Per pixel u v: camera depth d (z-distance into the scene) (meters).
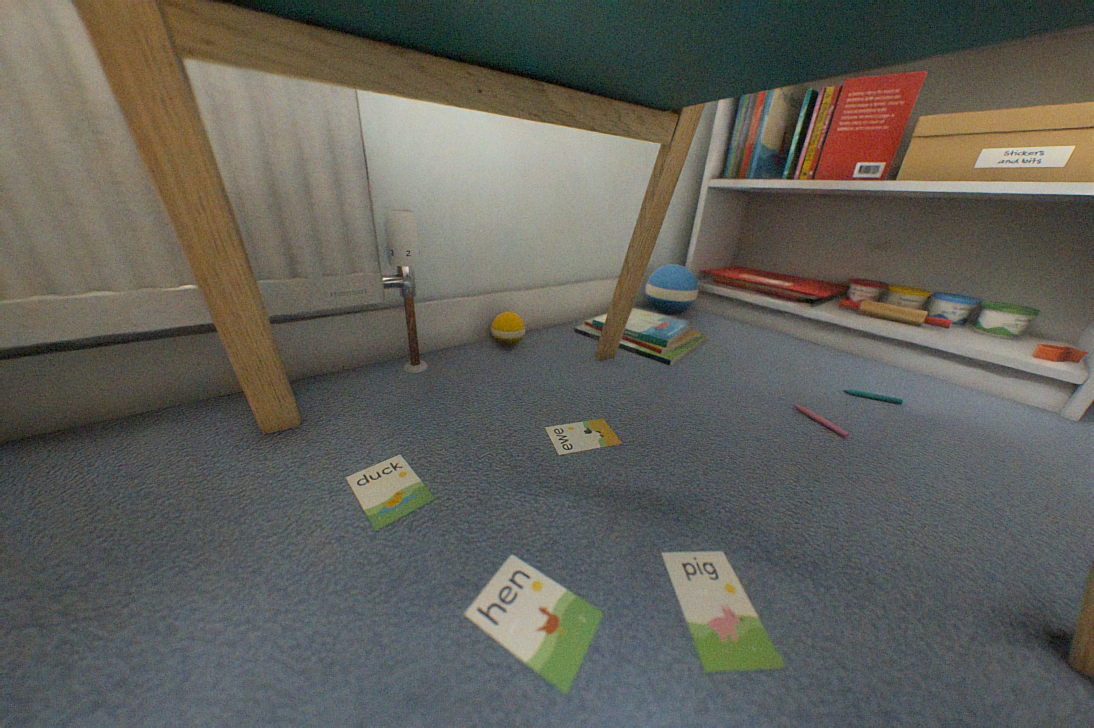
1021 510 0.397
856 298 0.898
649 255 0.584
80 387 0.423
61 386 0.413
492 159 0.654
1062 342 0.726
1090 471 0.468
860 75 0.883
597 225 0.872
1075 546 0.356
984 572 0.323
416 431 0.462
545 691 0.227
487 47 0.294
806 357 0.776
